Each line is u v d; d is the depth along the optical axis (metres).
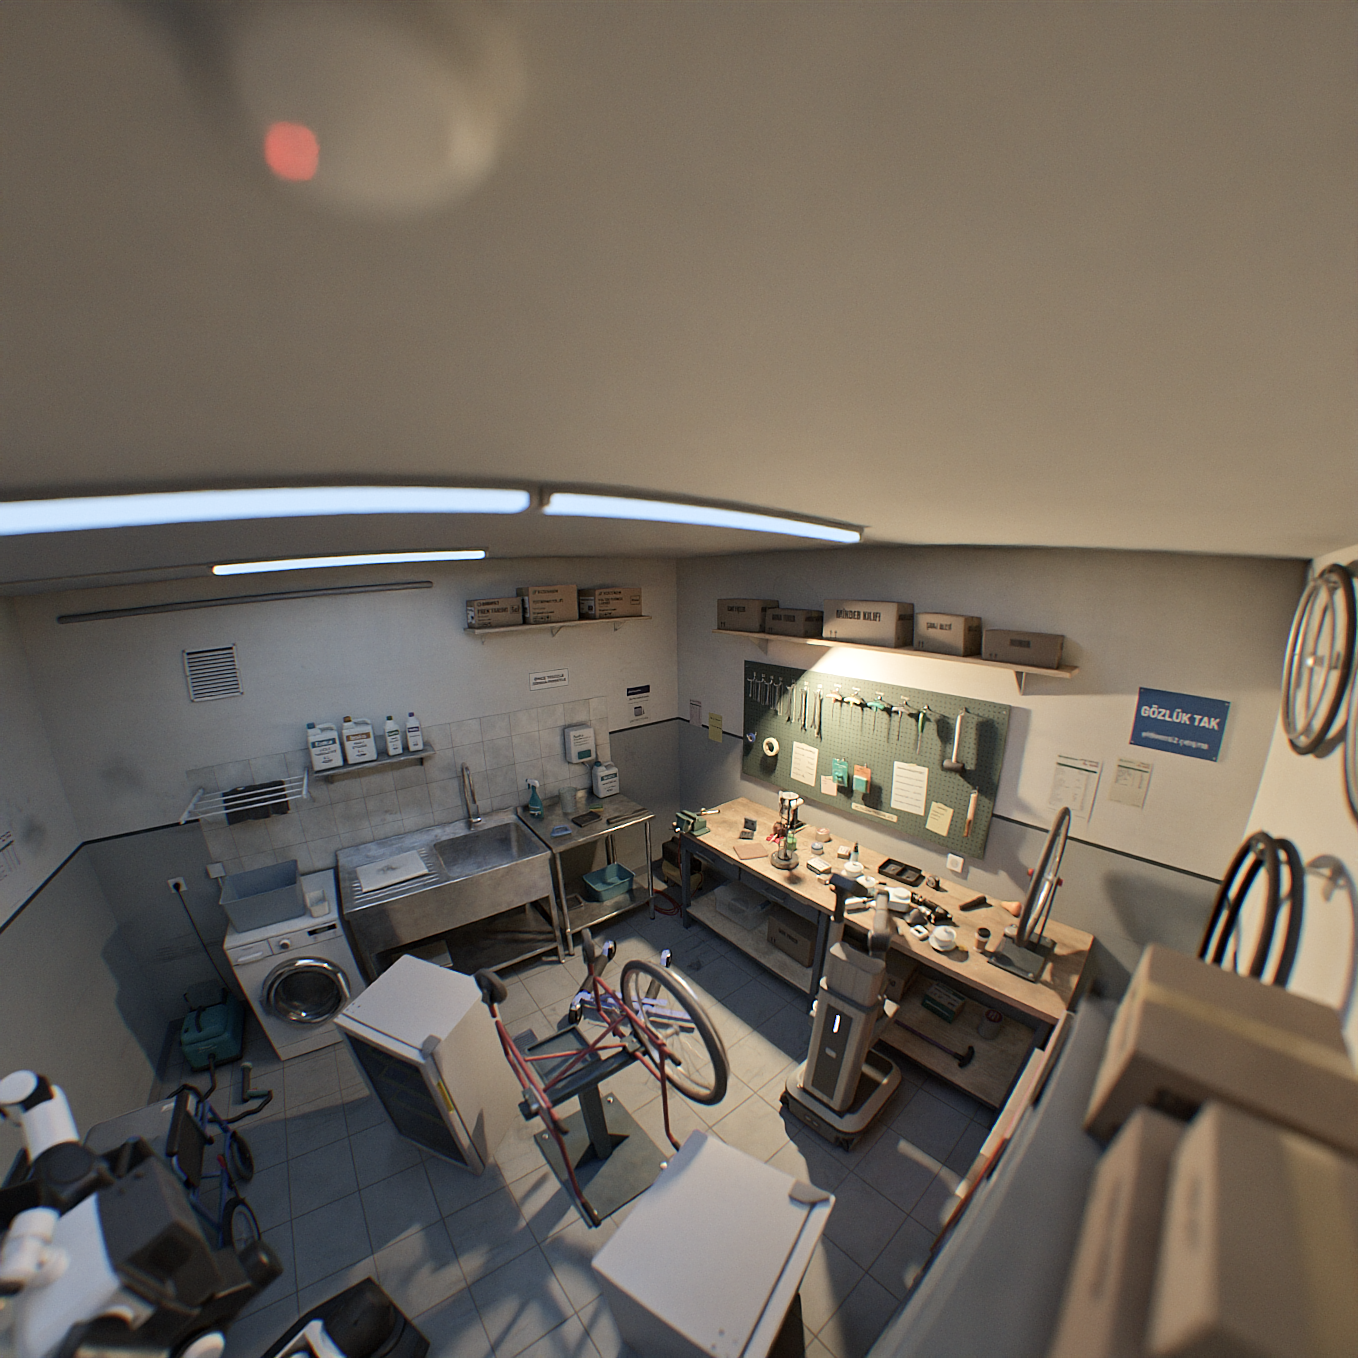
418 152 0.118
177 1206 0.520
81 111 0.078
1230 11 0.063
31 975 1.032
